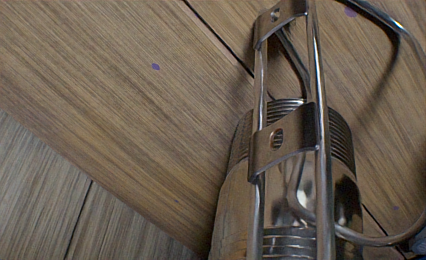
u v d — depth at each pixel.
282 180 0.216
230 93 0.265
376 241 0.180
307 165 0.221
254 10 0.222
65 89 0.284
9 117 0.316
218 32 0.235
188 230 0.384
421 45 0.218
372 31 0.219
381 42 0.222
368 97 0.250
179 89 0.269
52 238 0.309
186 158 0.314
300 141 0.135
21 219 0.295
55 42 0.257
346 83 0.245
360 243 0.184
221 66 0.252
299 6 0.176
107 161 0.331
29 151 0.320
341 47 0.229
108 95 0.282
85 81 0.276
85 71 0.270
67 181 0.338
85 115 0.299
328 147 0.133
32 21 0.248
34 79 0.281
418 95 0.242
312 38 0.163
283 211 0.204
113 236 0.354
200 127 0.290
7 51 0.267
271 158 0.142
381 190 0.307
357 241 0.185
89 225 0.339
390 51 0.225
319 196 0.122
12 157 0.307
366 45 0.225
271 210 0.206
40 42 0.258
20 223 0.293
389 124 0.262
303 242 0.193
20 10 0.243
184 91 0.270
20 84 0.287
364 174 0.298
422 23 0.209
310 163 0.222
